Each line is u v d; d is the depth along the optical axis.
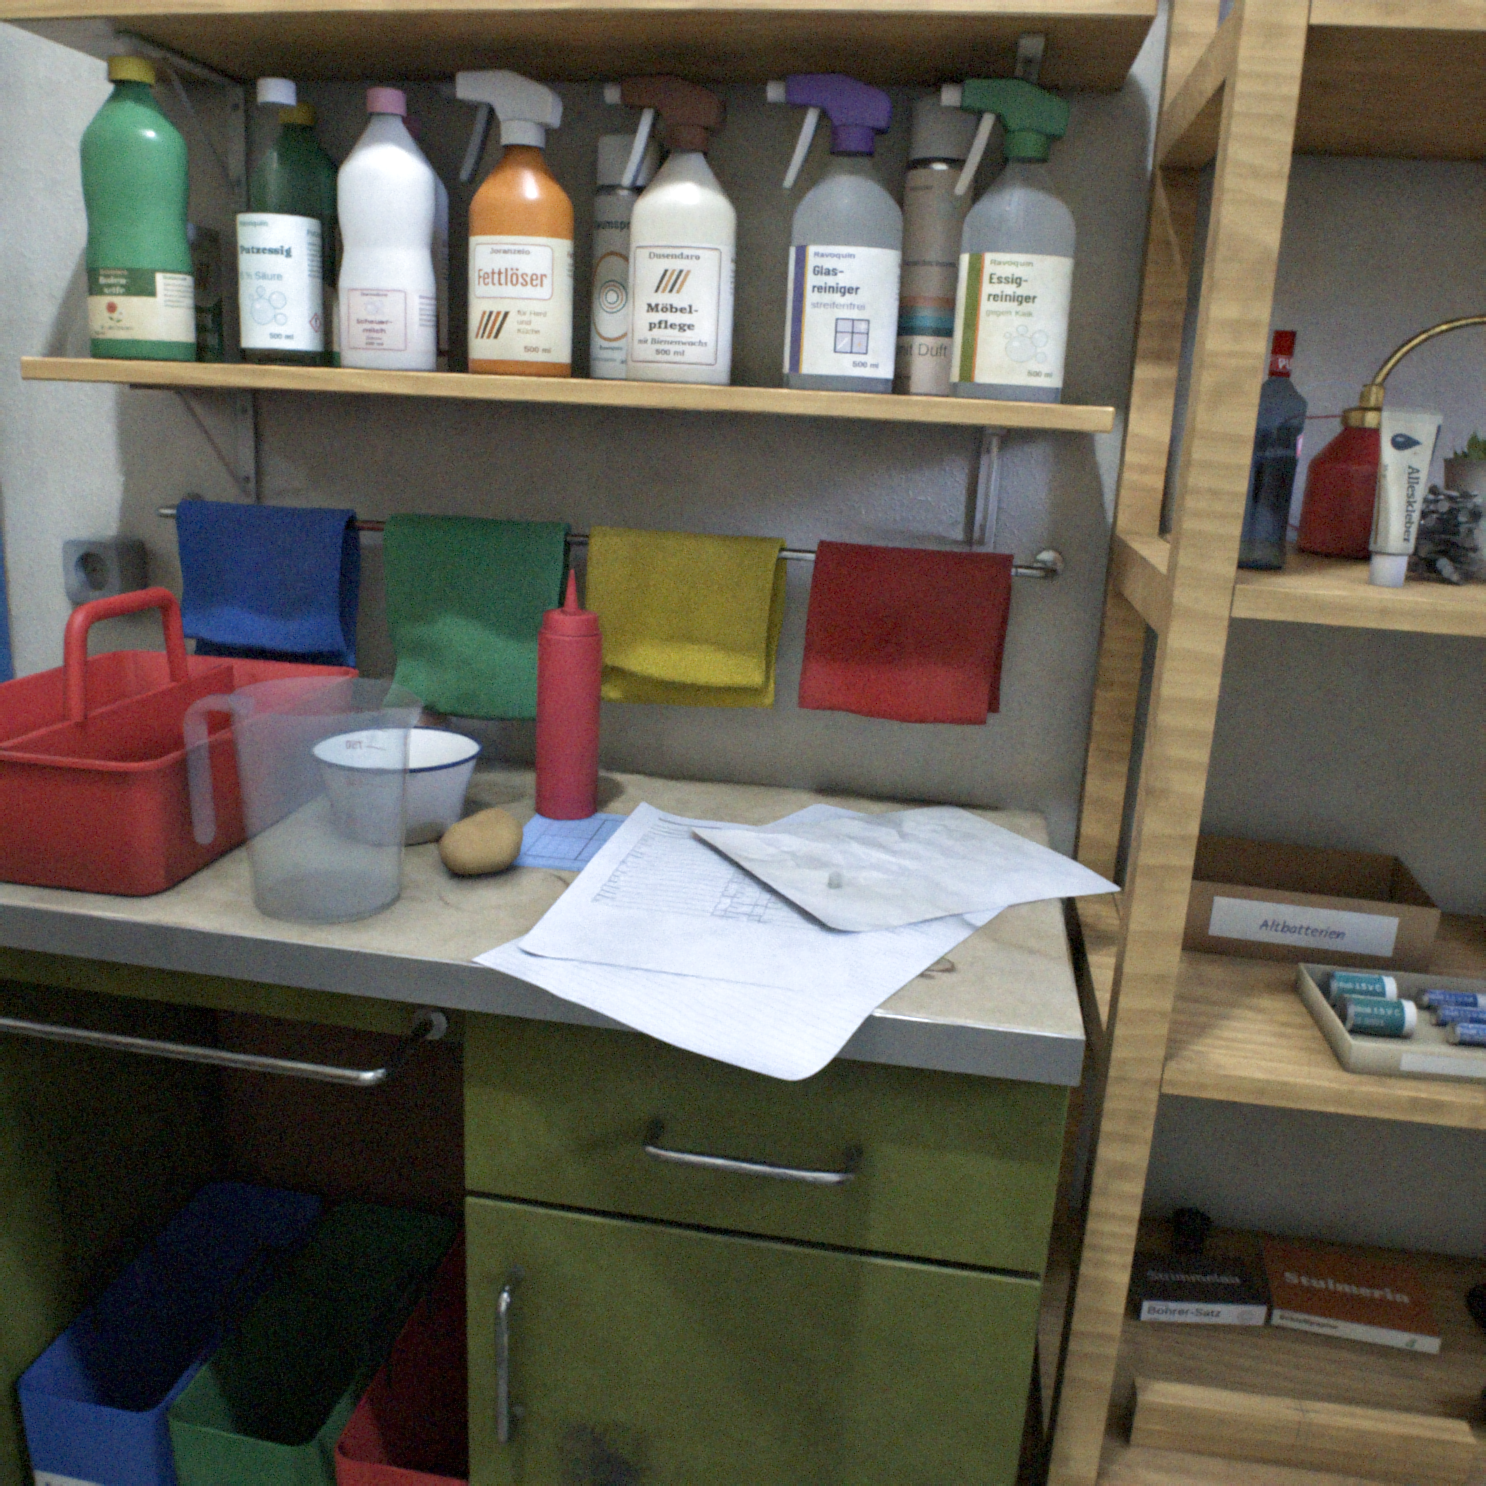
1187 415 0.776
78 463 1.263
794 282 0.983
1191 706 0.789
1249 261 0.723
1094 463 1.106
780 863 1.007
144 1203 1.276
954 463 1.126
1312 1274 1.160
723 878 0.965
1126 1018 0.844
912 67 0.994
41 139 1.190
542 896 0.923
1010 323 0.957
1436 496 0.837
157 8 0.937
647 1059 0.831
